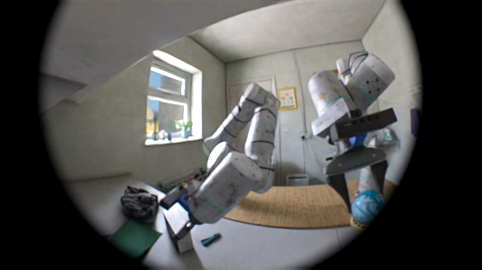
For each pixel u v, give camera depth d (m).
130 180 0.671
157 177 1.007
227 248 0.258
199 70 1.873
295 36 1.745
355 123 0.152
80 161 0.483
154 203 0.425
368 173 0.407
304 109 1.871
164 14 0.088
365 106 0.255
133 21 0.087
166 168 1.126
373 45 1.251
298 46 2.008
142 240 0.227
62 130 0.424
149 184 0.911
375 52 1.240
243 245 0.269
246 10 0.091
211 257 0.218
